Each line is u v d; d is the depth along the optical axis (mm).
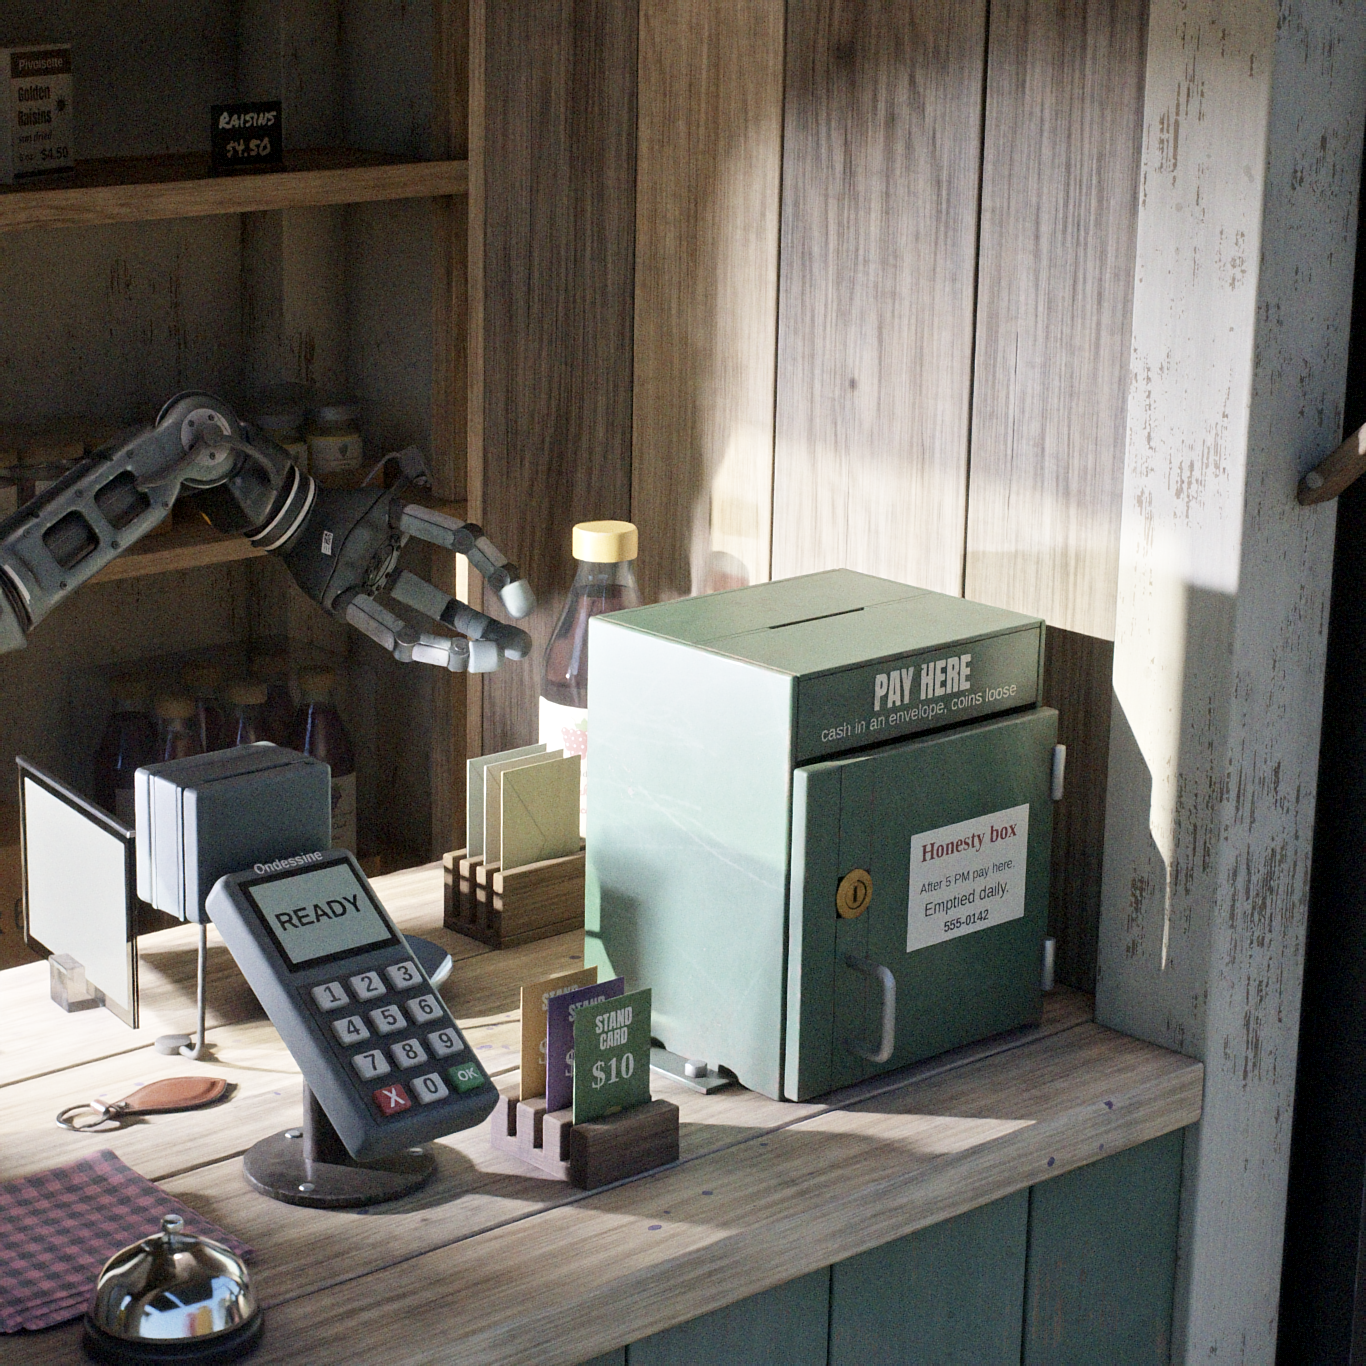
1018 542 2045
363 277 3737
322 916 1748
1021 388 2023
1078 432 1995
